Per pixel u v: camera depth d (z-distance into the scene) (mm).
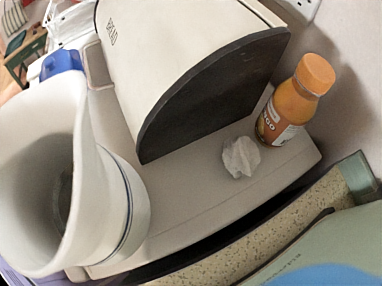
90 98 314
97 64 347
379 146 199
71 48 368
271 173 282
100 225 93
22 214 106
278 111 222
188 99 187
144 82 199
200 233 242
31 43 986
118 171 143
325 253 128
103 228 99
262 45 165
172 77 177
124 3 237
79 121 80
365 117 213
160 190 263
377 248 73
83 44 373
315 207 252
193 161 282
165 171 274
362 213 137
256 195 268
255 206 262
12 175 104
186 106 197
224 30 168
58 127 121
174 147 273
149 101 194
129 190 148
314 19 221
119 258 142
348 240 116
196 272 210
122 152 280
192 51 171
